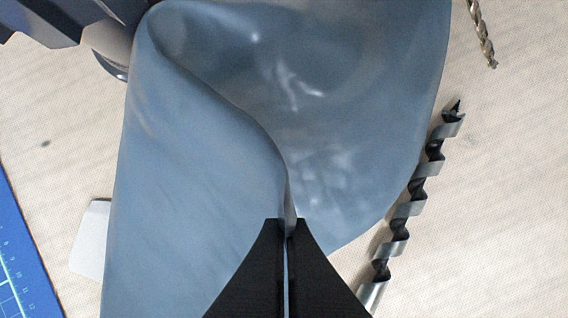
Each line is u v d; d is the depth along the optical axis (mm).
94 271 244
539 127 247
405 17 217
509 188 243
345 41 183
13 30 144
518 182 243
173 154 150
